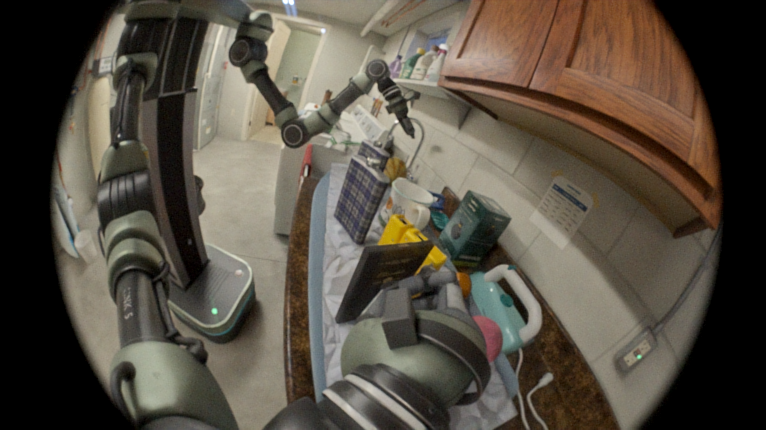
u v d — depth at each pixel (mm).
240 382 621
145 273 89
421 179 1170
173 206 537
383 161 440
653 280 173
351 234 370
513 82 309
